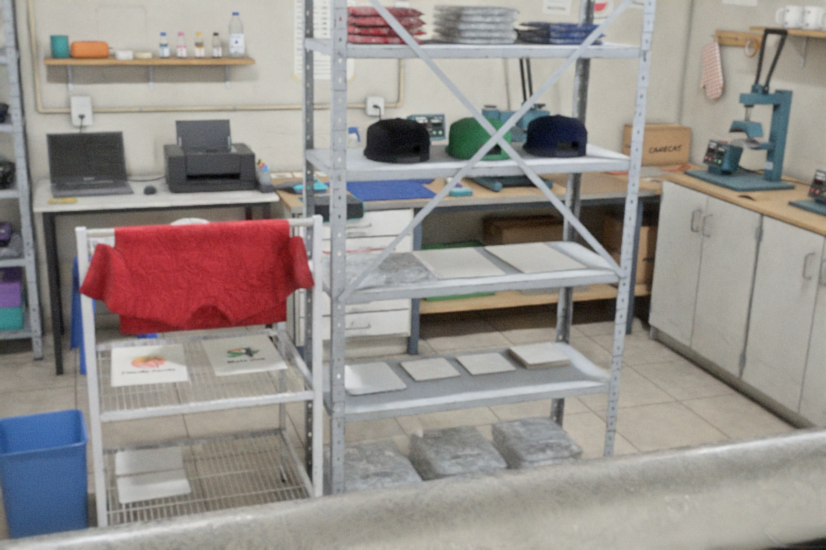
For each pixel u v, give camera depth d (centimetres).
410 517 15.5
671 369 446.2
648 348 471.3
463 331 487.8
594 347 470.8
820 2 438.5
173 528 14.8
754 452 17.7
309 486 296.5
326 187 439.5
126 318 256.1
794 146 461.0
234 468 347.0
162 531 14.7
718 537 16.7
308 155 286.2
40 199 410.7
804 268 367.9
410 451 327.3
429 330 488.0
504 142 270.5
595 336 485.5
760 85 428.6
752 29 447.2
